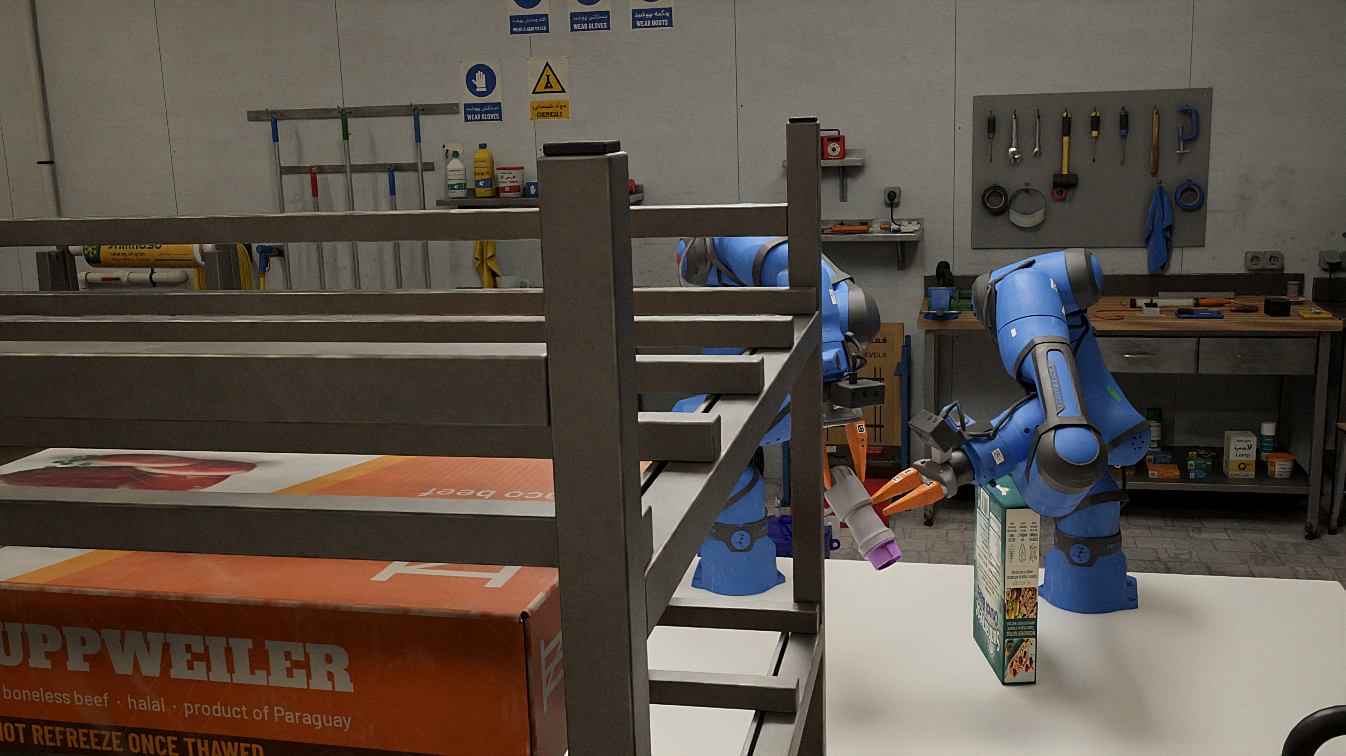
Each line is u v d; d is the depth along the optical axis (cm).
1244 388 593.0
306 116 664.1
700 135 623.2
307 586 85.7
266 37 660.9
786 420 254.5
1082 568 242.9
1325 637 229.0
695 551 56.8
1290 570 502.9
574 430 44.3
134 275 697.9
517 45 633.6
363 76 654.0
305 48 657.6
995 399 618.5
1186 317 530.0
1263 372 525.9
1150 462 572.5
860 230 599.2
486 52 637.7
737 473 67.6
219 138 678.0
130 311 118.0
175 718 87.1
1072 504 197.9
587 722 46.4
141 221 118.6
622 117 629.6
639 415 63.8
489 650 80.5
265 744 85.9
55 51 688.2
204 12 665.5
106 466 117.9
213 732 86.7
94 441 69.0
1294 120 565.8
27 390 48.3
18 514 52.9
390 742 83.5
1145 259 590.9
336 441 66.2
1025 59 584.5
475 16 635.2
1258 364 525.7
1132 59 574.9
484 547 49.0
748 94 614.3
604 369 43.6
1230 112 570.7
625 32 620.9
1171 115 574.7
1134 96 576.4
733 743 198.0
